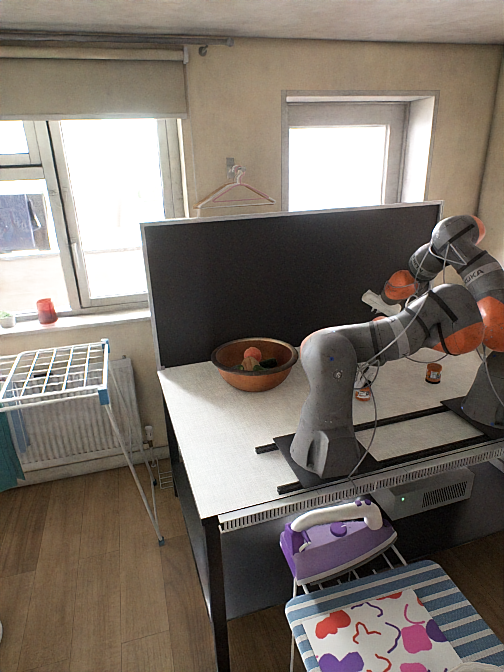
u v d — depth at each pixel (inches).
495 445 63.66
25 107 78.24
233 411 74.09
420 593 37.91
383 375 84.22
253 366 78.27
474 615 35.98
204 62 83.81
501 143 102.26
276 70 87.66
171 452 94.96
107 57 77.82
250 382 74.51
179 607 75.38
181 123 86.49
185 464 61.74
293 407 74.66
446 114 100.42
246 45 84.68
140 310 101.00
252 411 73.90
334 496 56.30
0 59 74.98
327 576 39.97
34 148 86.42
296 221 87.42
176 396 79.33
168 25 74.84
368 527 41.63
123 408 101.10
